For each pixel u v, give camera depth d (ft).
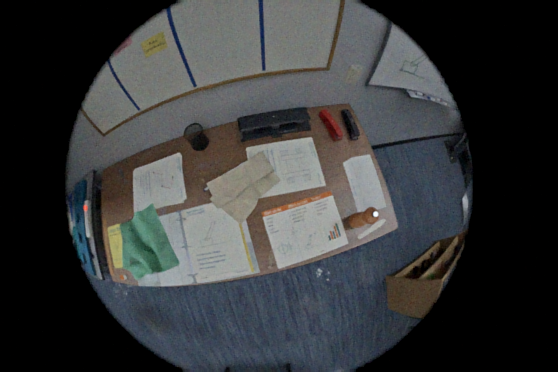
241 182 2.331
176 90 1.754
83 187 2.091
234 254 2.136
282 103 2.565
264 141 2.578
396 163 5.096
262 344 3.646
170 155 2.548
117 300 3.705
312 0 0.931
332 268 4.283
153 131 2.305
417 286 2.558
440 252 3.760
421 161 5.128
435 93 2.335
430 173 4.993
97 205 3.848
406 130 4.287
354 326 3.697
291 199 2.341
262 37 1.403
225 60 1.589
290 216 2.279
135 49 0.939
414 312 2.284
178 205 2.330
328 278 4.209
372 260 4.286
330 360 3.282
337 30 1.336
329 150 2.532
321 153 2.519
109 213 2.284
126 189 2.404
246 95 2.247
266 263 2.120
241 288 4.174
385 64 1.837
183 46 1.238
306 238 2.198
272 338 3.714
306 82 2.222
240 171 2.391
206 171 2.462
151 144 2.560
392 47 1.452
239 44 1.434
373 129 3.921
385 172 5.008
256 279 4.245
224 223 2.245
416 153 5.218
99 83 0.946
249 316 3.937
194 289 4.136
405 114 3.384
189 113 2.251
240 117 2.477
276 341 3.678
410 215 4.596
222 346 3.585
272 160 2.490
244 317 3.927
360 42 1.533
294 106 2.686
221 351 3.512
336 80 2.243
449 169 5.047
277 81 2.121
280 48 1.582
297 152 2.521
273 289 4.164
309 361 3.347
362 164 2.454
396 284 3.506
